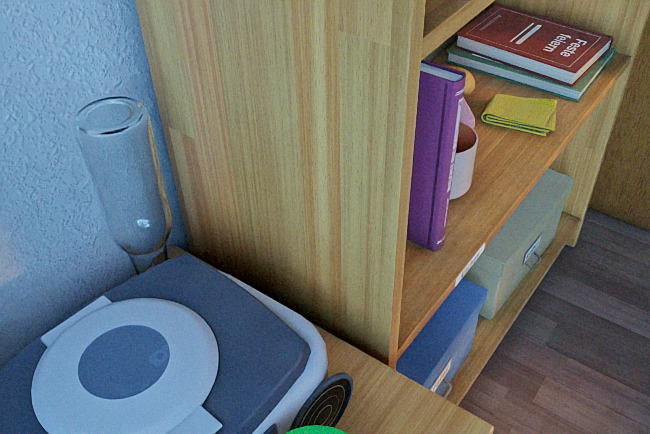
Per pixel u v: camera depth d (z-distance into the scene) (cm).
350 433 60.4
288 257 69.5
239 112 60.8
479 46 112.6
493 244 114.6
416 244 83.5
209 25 56.6
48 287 68.0
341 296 67.6
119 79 65.0
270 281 74.5
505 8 120.3
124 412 47.8
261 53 54.7
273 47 53.5
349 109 52.3
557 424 115.8
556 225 133.6
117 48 63.4
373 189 55.8
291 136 58.3
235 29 55.0
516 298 125.7
